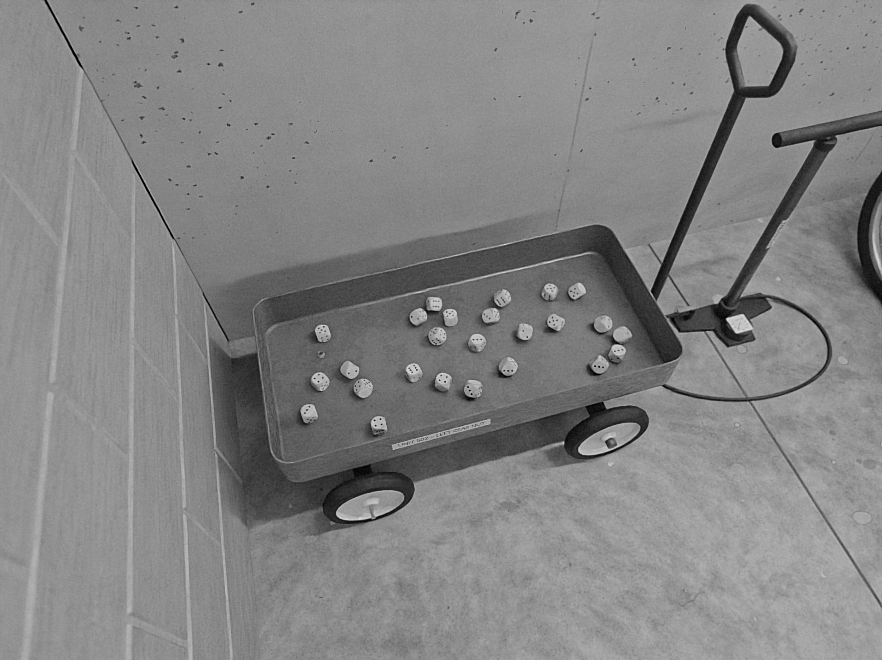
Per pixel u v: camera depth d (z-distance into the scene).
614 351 1.330
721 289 1.761
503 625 1.271
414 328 1.412
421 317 1.387
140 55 1.033
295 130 1.226
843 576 1.313
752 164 1.702
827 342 1.644
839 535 1.362
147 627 0.771
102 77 1.044
